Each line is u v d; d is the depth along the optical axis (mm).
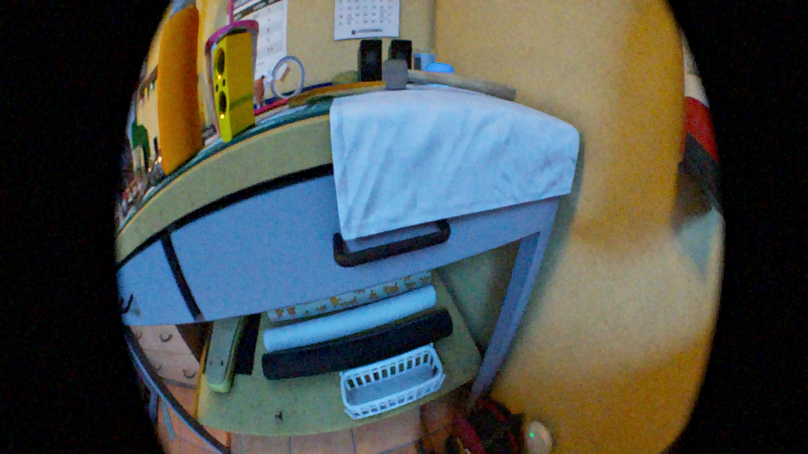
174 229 105
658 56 76
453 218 243
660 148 126
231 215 139
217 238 138
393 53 516
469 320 802
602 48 182
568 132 238
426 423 719
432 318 700
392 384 599
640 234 187
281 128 131
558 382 377
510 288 449
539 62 329
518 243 500
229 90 109
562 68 280
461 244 265
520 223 298
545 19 274
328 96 229
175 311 123
